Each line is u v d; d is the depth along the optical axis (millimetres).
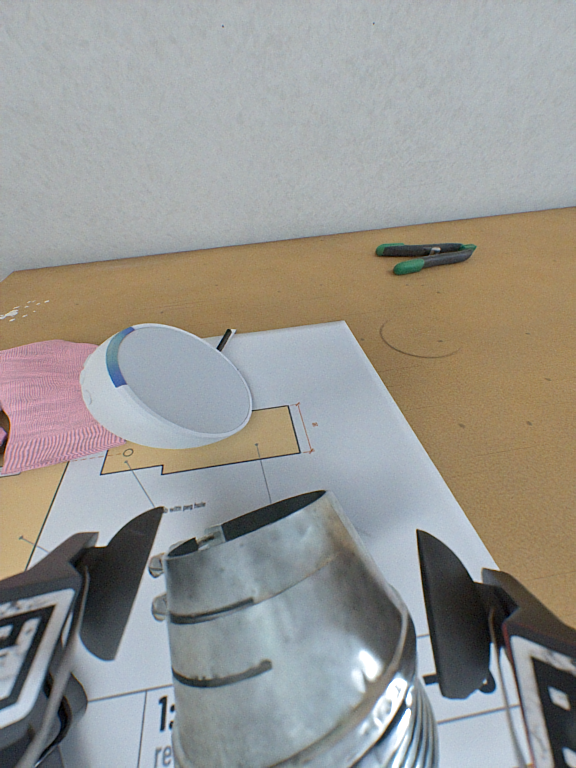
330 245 366
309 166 316
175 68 231
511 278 277
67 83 230
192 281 316
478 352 204
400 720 51
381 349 213
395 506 132
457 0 221
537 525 123
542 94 287
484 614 58
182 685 58
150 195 319
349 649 56
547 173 369
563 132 324
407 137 304
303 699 50
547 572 111
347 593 65
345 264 323
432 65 254
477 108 289
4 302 308
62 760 83
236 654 55
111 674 98
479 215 414
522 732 84
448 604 56
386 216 391
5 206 307
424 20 228
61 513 140
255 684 52
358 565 73
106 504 141
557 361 193
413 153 320
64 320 273
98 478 152
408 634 65
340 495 137
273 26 219
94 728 90
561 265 289
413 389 183
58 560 53
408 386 185
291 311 259
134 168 292
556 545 117
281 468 149
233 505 137
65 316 278
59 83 229
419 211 392
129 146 274
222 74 239
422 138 307
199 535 128
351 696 51
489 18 232
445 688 51
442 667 51
